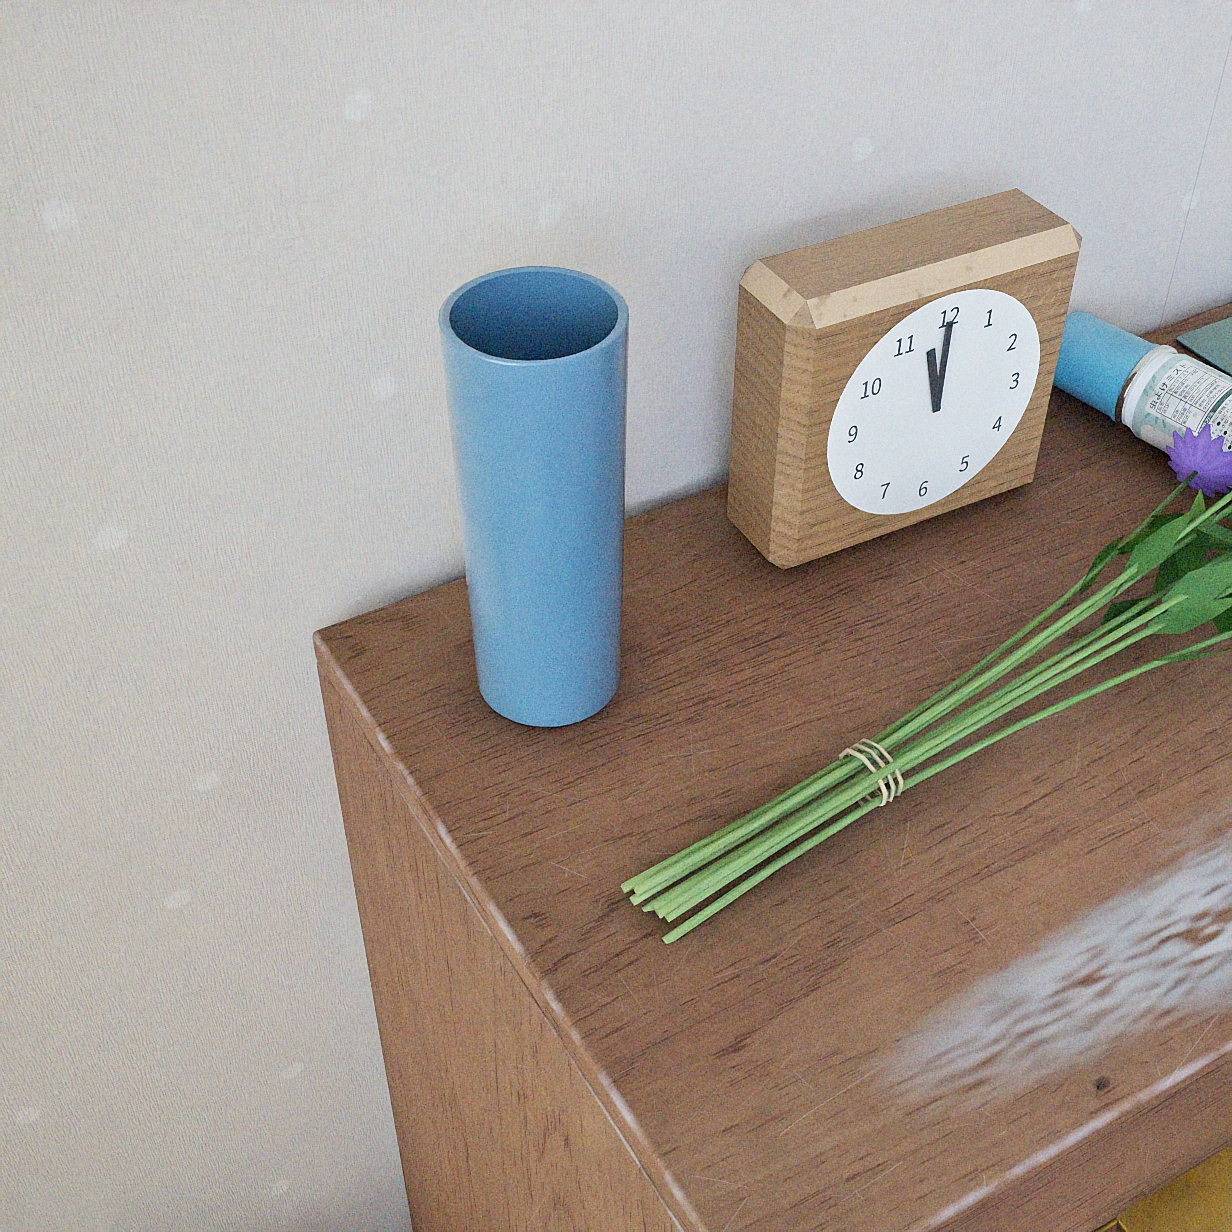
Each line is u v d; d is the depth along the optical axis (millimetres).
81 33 499
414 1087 812
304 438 628
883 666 651
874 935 553
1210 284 867
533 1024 563
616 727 626
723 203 666
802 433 641
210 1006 795
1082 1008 532
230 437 611
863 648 659
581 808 595
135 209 540
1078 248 653
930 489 697
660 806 596
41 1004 735
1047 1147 495
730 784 604
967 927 556
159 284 560
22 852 677
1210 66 767
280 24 529
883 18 652
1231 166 818
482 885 569
